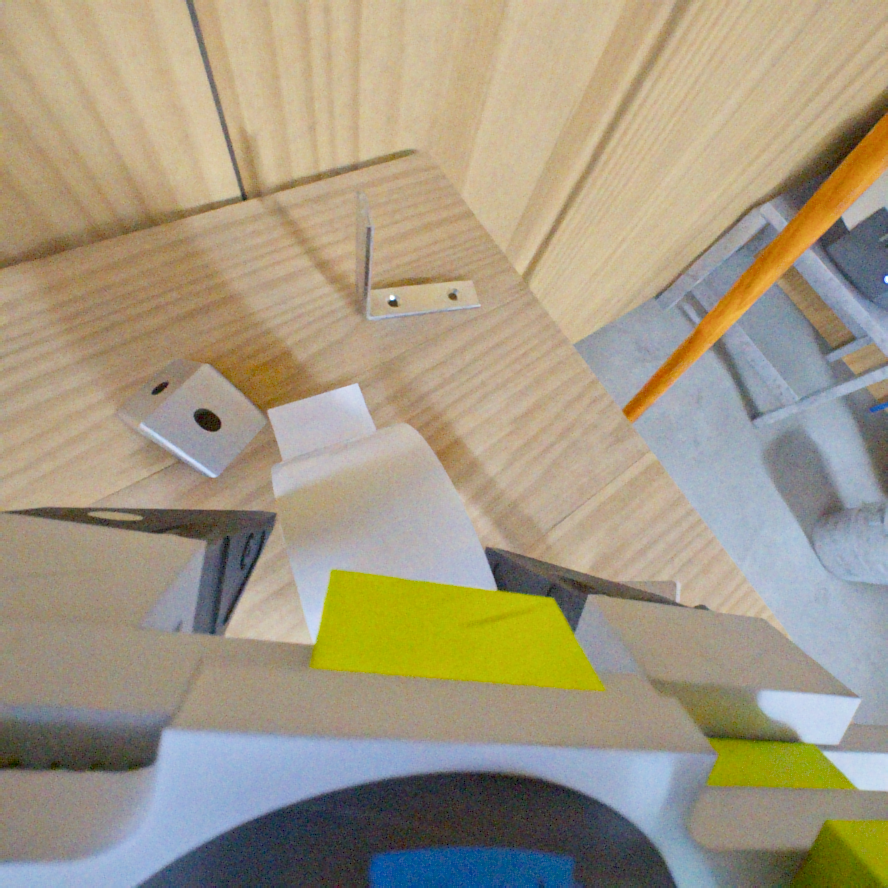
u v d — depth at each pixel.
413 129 0.302
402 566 0.114
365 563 0.113
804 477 1.488
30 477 0.188
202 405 0.196
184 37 0.188
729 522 1.349
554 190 0.491
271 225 0.259
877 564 1.223
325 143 0.271
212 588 0.080
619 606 0.081
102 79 0.184
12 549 0.054
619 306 1.347
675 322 1.581
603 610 0.078
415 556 0.116
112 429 0.202
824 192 0.333
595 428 0.269
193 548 0.064
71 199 0.215
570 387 0.275
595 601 0.080
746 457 1.453
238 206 0.258
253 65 0.212
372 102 0.266
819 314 1.738
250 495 0.207
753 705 0.068
